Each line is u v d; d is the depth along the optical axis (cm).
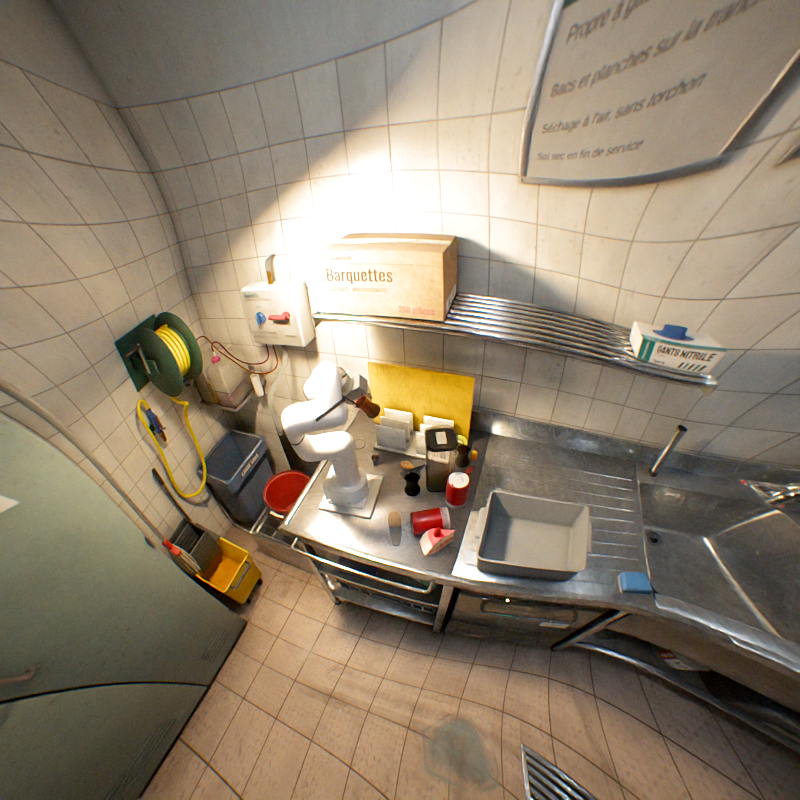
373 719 125.9
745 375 87.6
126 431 132.0
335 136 86.2
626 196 71.4
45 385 96.8
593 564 94.7
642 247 76.8
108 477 93.3
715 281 75.9
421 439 133.0
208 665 133.3
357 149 87.5
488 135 73.7
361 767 114.2
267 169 99.9
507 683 132.7
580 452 133.1
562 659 137.0
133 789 112.4
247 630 164.3
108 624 87.2
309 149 91.3
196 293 153.8
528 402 131.1
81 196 97.9
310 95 80.7
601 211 75.4
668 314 84.7
